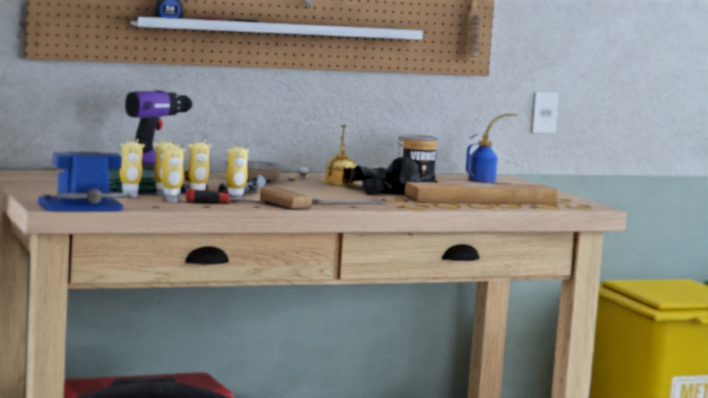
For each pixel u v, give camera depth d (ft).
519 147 14.619
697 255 15.583
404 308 14.450
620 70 14.891
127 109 12.551
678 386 13.757
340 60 13.719
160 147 11.844
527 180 14.237
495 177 13.948
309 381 14.211
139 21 12.662
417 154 13.549
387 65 13.895
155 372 13.640
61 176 11.166
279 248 11.812
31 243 11.274
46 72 12.845
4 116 12.776
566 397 12.960
